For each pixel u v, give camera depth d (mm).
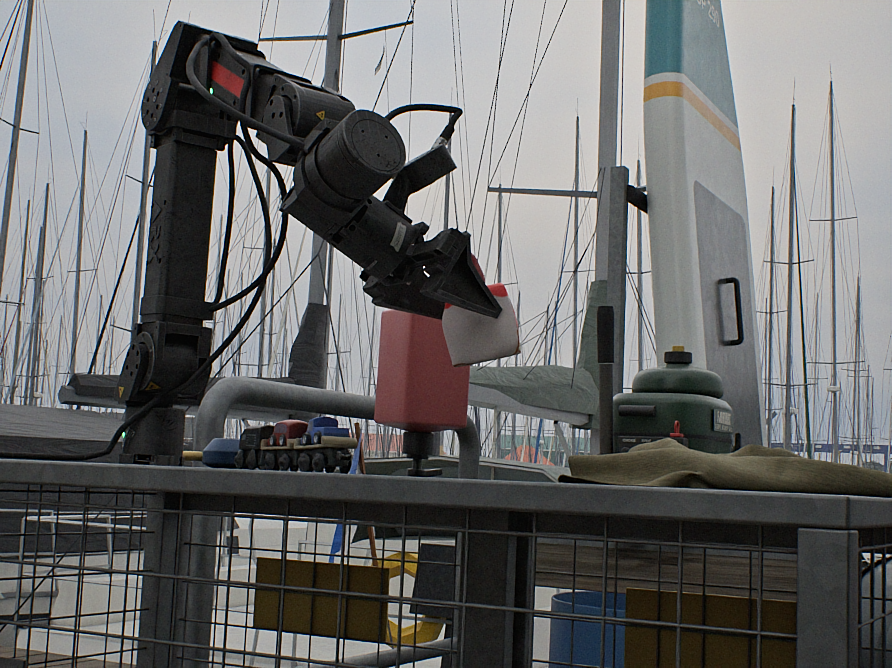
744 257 3821
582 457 1194
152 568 1657
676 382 2611
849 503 734
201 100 1290
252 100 1142
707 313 3386
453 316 1125
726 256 3631
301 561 1606
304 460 1108
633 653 1387
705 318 3363
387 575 1545
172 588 1672
